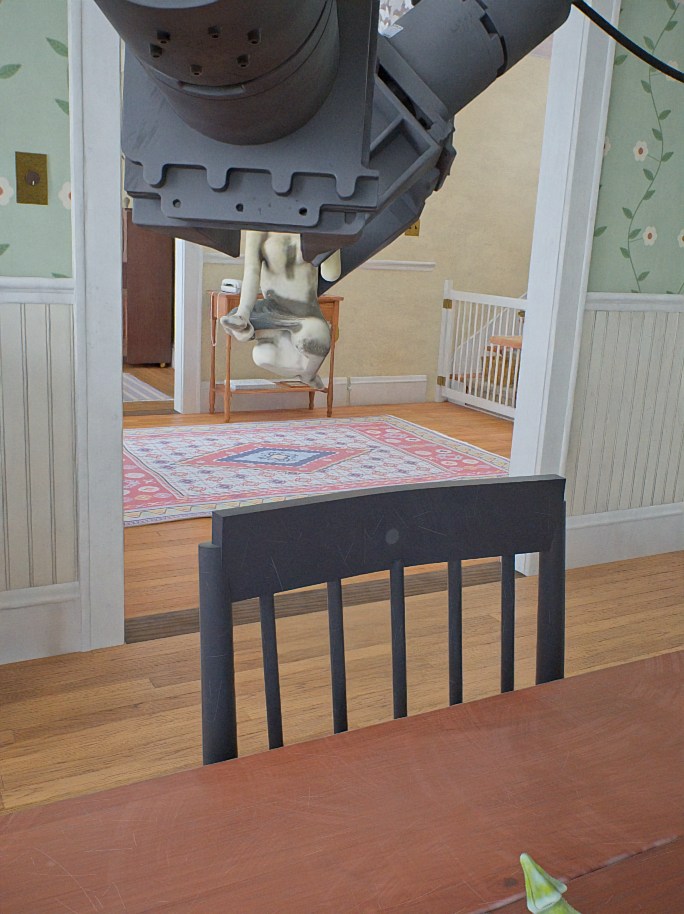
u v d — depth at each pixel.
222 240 0.340
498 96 6.059
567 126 2.772
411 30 0.454
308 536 0.769
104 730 2.010
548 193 2.867
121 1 0.173
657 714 0.712
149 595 2.760
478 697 2.249
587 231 2.858
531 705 0.715
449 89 0.460
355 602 2.782
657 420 3.243
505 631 0.904
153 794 0.577
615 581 3.094
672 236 3.068
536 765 0.633
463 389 6.118
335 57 0.258
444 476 4.321
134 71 0.272
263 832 0.546
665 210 3.024
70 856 0.516
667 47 2.861
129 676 2.257
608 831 0.565
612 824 0.572
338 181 0.273
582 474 3.126
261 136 0.265
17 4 1.964
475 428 5.547
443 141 0.441
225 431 5.032
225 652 0.733
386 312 6.040
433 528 0.844
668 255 3.080
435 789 0.598
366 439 5.027
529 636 2.618
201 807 0.566
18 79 1.999
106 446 2.275
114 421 2.270
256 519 0.733
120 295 2.202
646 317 3.094
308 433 5.098
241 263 5.457
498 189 6.237
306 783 0.597
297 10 0.196
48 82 2.030
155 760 1.907
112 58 2.065
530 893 0.334
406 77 0.440
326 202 0.279
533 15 0.465
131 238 6.891
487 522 0.868
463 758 0.636
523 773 0.622
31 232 2.088
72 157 2.072
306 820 0.559
